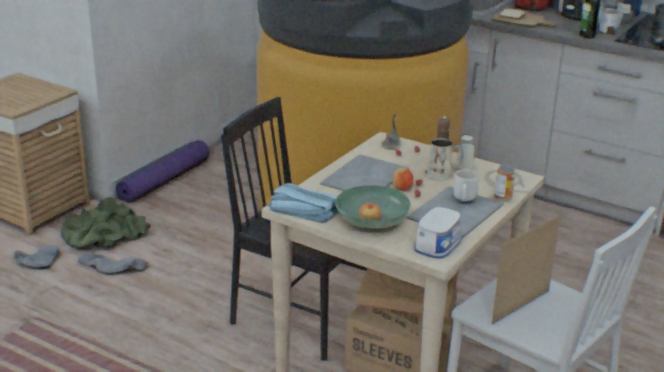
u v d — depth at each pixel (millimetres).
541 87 4616
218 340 3784
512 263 3078
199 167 5170
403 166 3529
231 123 3531
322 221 3152
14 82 4582
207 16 5087
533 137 4744
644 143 4434
